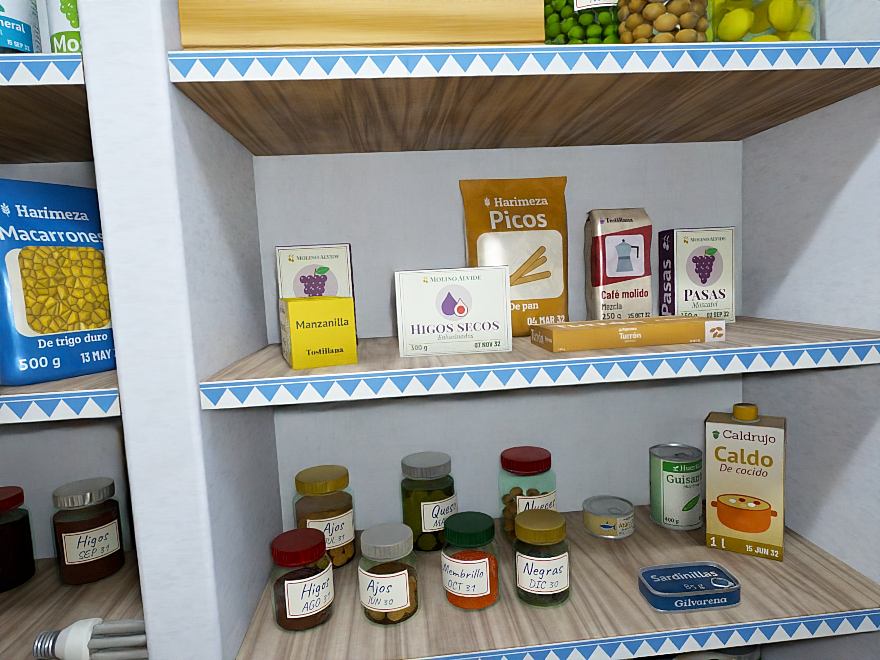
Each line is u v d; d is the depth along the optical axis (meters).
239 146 0.752
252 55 0.519
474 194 0.779
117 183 0.512
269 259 0.849
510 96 0.608
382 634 0.630
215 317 0.610
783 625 0.625
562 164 0.876
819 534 0.773
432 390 0.564
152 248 0.520
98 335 0.630
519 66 0.542
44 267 0.585
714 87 0.613
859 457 0.698
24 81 0.504
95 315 0.630
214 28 0.526
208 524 0.553
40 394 0.530
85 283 0.620
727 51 0.559
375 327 0.873
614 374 0.580
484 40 0.550
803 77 0.594
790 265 0.799
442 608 0.673
